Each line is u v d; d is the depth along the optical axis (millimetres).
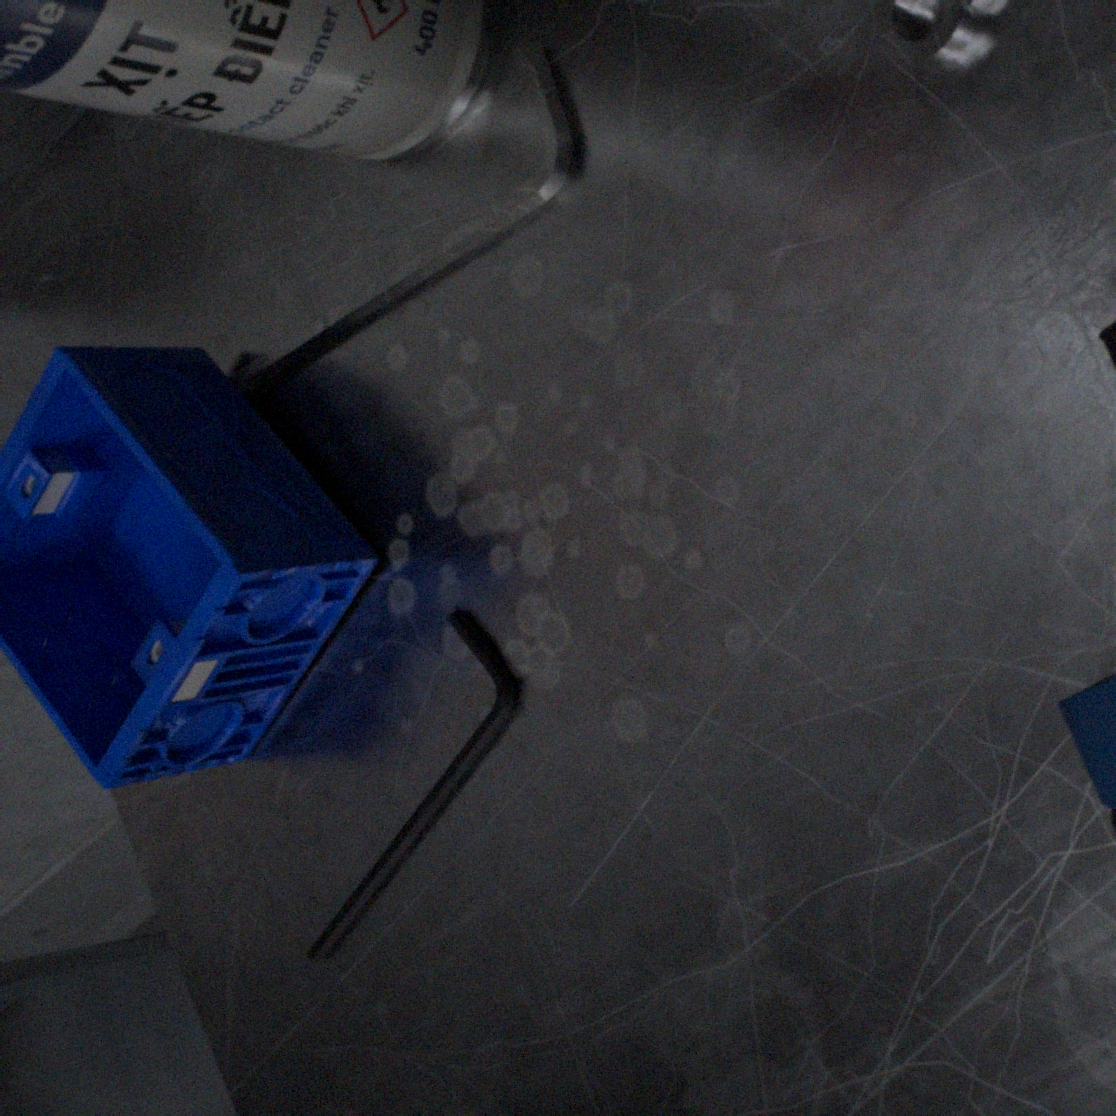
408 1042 512
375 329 517
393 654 514
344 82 464
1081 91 400
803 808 440
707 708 456
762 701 447
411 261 501
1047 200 404
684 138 458
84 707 526
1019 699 409
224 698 515
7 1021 2089
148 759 515
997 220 411
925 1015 422
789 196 441
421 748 509
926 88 421
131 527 565
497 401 493
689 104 457
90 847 1493
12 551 549
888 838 427
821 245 436
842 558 434
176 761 525
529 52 478
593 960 476
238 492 502
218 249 553
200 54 432
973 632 415
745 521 449
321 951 526
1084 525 400
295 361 531
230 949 553
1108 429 397
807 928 440
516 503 489
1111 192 396
